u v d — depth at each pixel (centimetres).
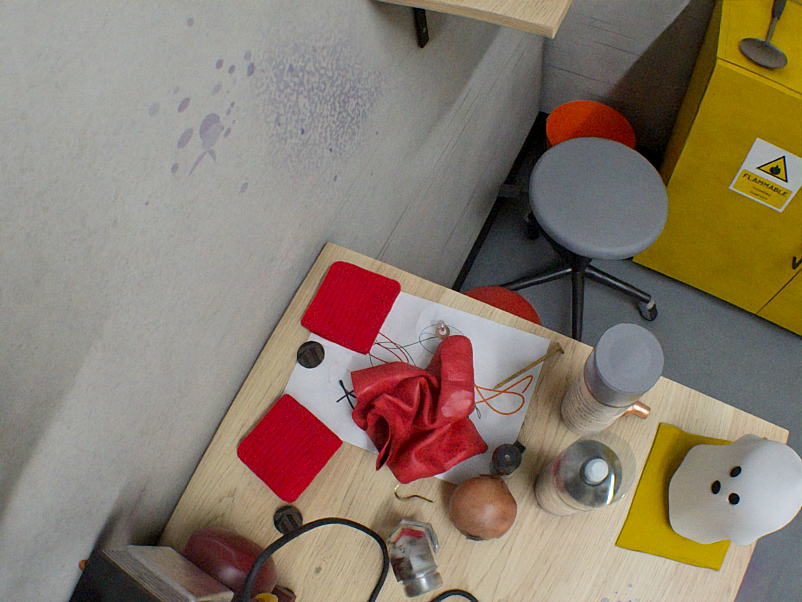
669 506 54.8
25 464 39.2
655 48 133.4
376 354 69.9
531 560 56.8
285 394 66.2
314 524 45.1
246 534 62.5
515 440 62.9
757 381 143.5
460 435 62.4
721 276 138.8
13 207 31.3
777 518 40.0
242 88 49.1
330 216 76.6
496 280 170.2
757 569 120.8
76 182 35.9
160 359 53.7
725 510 44.5
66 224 36.5
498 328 68.9
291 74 55.1
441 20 82.7
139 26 34.8
